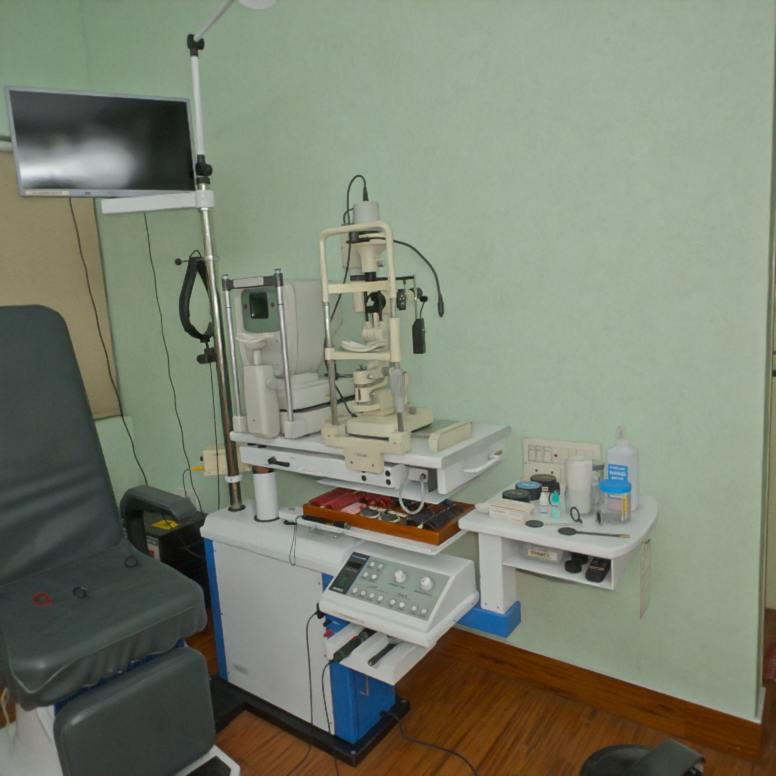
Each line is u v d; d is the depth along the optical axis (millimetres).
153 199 1862
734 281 1457
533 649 1945
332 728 1736
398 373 1462
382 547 1639
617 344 1643
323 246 1549
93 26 2831
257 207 2376
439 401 2013
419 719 1835
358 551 1630
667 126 1491
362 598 1493
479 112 1773
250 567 1847
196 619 1624
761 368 1452
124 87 2763
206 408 2772
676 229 1514
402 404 1475
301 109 2168
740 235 1436
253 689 1937
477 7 1728
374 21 1935
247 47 2276
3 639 1432
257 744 1773
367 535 1568
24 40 2686
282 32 2165
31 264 2807
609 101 1560
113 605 1556
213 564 1963
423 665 2100
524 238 1752
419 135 1902
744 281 1445
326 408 1786
